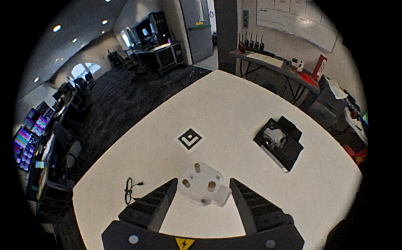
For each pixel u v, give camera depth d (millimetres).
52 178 839
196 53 2450
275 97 431
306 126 306
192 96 527
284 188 222
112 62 4283
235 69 1789
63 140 725
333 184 134
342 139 551
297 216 152
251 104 431
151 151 391
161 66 2251
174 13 1458
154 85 2325
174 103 521
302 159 247
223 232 200
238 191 96
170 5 1295
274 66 774
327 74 484
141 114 1800
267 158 292
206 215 239
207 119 427
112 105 2315
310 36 391
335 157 179
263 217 51
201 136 389
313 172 205
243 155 318
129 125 1707
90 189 324
